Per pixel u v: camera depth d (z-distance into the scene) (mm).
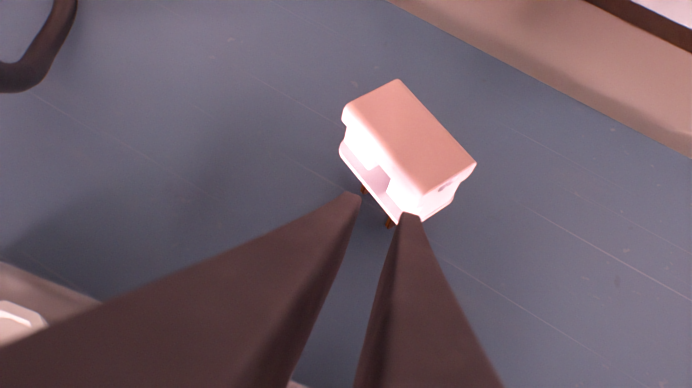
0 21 175
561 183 179
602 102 203
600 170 184
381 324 58
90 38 178
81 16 181
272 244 64
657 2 193
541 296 158
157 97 171
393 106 138
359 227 160
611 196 179
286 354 55
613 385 149
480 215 168
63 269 141
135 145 161
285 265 58
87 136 160
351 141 147
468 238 164
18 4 180
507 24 216
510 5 222
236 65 181
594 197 178
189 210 154
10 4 179
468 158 133
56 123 161
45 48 152
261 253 60
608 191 180
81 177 154
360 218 161
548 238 168
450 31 209
